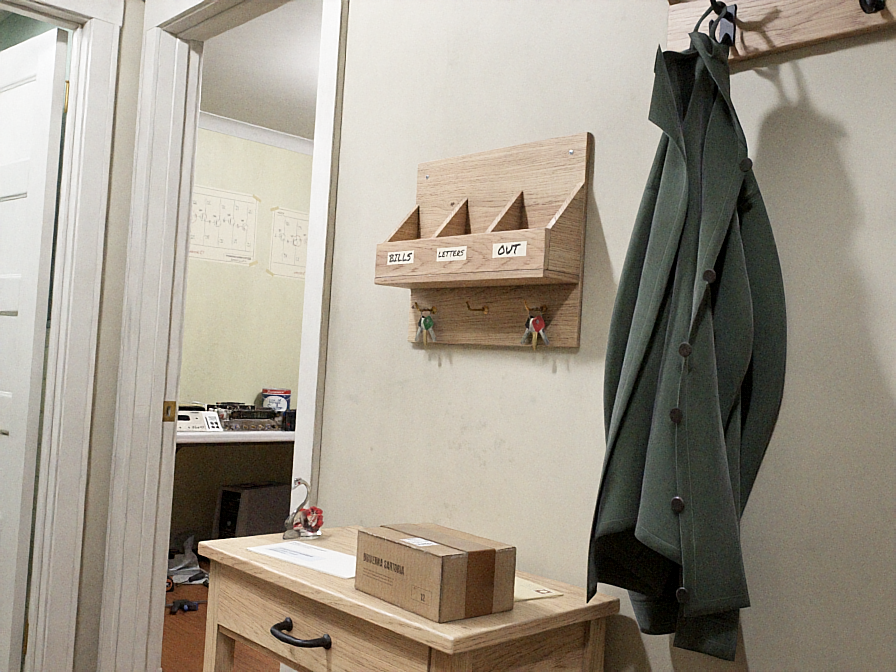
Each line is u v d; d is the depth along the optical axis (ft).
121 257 8.477
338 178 6.143
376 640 3.804
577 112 4.642
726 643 3.498
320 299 6.076
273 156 17.240
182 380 15.980
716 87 3.826
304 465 6.107
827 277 3.630
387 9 5.874
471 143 5.205
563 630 4.015
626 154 4.397
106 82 8.299
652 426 3.569
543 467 4.644
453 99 5.345
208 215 16.289
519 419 4.788
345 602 3.902
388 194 5.733
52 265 10.007
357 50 6.085
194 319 16.128
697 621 3.562
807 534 3.617
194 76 8.590
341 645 3.975
